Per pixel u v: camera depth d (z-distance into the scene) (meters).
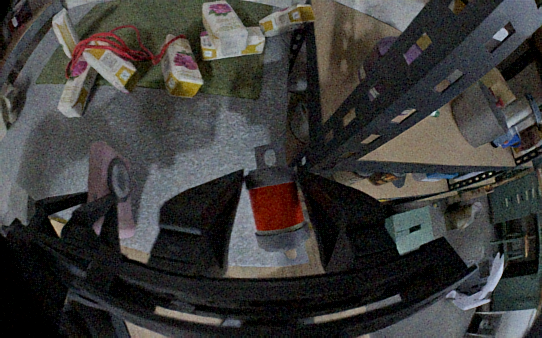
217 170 0.211
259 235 0.112
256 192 0.119
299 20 0.273
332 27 0.312
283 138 0.260
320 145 0.195
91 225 0.059
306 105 0.495
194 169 0.201
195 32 0.289
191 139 0.215
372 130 0.130
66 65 0.154
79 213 0.056
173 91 0.198
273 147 0.153
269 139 0.252
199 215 0.060
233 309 0.051
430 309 0.920
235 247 0.178
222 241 0.086
